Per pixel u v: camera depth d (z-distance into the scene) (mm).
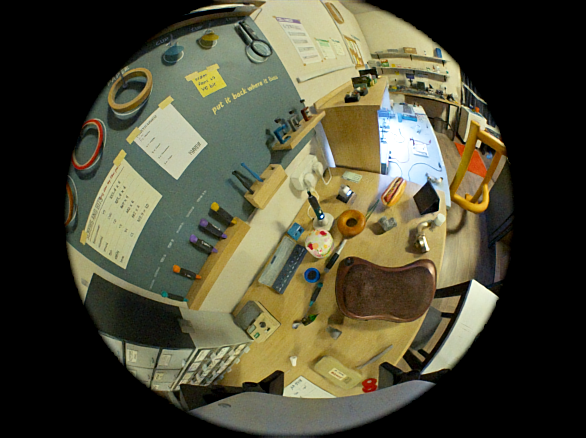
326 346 272
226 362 265
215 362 226
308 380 207
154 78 88
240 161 329
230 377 257
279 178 387
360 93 397
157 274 215
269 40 216
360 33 667
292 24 205
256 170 374
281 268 490
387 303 219
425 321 427
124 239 145
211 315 352
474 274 384
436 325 351
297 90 396
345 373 183
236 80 227
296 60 328
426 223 302
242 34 145
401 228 367
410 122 758
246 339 334
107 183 97
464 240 609
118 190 123
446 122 1128
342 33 426
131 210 155
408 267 245
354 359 212
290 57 305
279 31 207
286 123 396
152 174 178
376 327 248
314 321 336
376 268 284
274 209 497
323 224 489
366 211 464
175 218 241
